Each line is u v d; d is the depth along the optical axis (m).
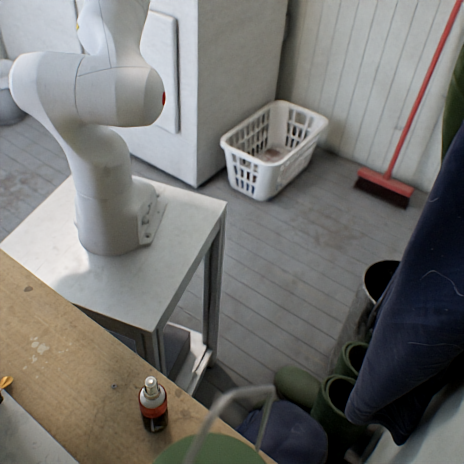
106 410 0.548
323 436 1.023
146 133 2.228
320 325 1.720
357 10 2.048
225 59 1.931
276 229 2.080
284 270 1.909
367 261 1.964
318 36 2.225
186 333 1.380
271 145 2.520
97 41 0.780
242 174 2.319
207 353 1.461
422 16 1.902
